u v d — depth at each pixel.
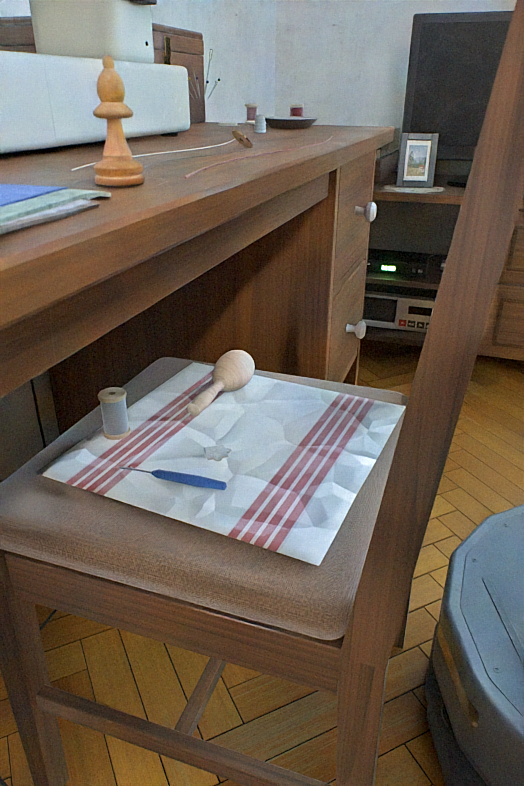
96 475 0.589
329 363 0.899
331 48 1.932
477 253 0.303
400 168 1.649
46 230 0.246
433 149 1.623
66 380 1.056
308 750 0.800
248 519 0.530
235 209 0.391
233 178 0.395
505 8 1.740
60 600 0.562
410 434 0.359
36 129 0.492
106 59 0.333
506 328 1.661
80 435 0.669
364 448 0.637
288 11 1.927
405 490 0.377
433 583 1.073
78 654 0.933
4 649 0.620
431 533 1.195
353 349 1.093
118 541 0.515
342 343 0.976
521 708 0.593
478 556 0.787
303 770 0.777
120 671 0.907
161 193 0.336
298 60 1.979
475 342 0.323
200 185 0.365
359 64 1.925
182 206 0.320
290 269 0.830
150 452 0.627
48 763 0.709
